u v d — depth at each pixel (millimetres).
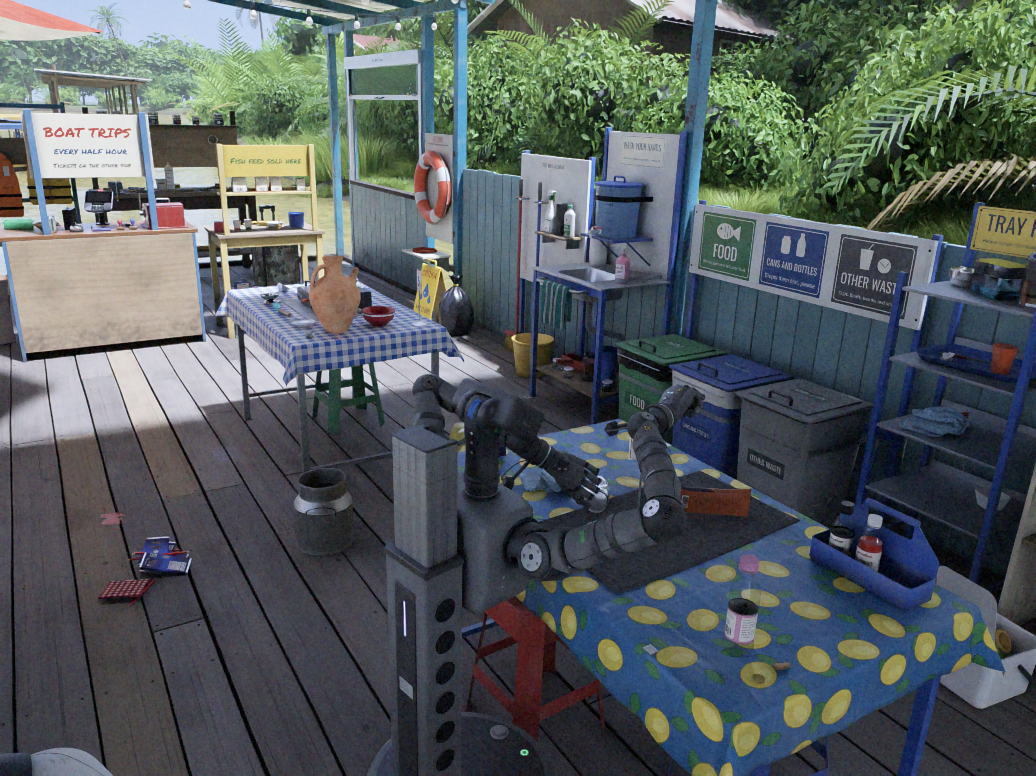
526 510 1600
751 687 1407
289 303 4027
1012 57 8816
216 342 5955
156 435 4269
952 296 2698
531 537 1540
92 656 2560
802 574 1762
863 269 3391
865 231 3357
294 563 3121
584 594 1665
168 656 2569
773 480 3339
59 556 3112
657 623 1578
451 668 1632
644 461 1497
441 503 1508
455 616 1600
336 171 9019
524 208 5619
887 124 8873
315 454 4091
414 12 6759
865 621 1603
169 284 5709
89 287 5450
